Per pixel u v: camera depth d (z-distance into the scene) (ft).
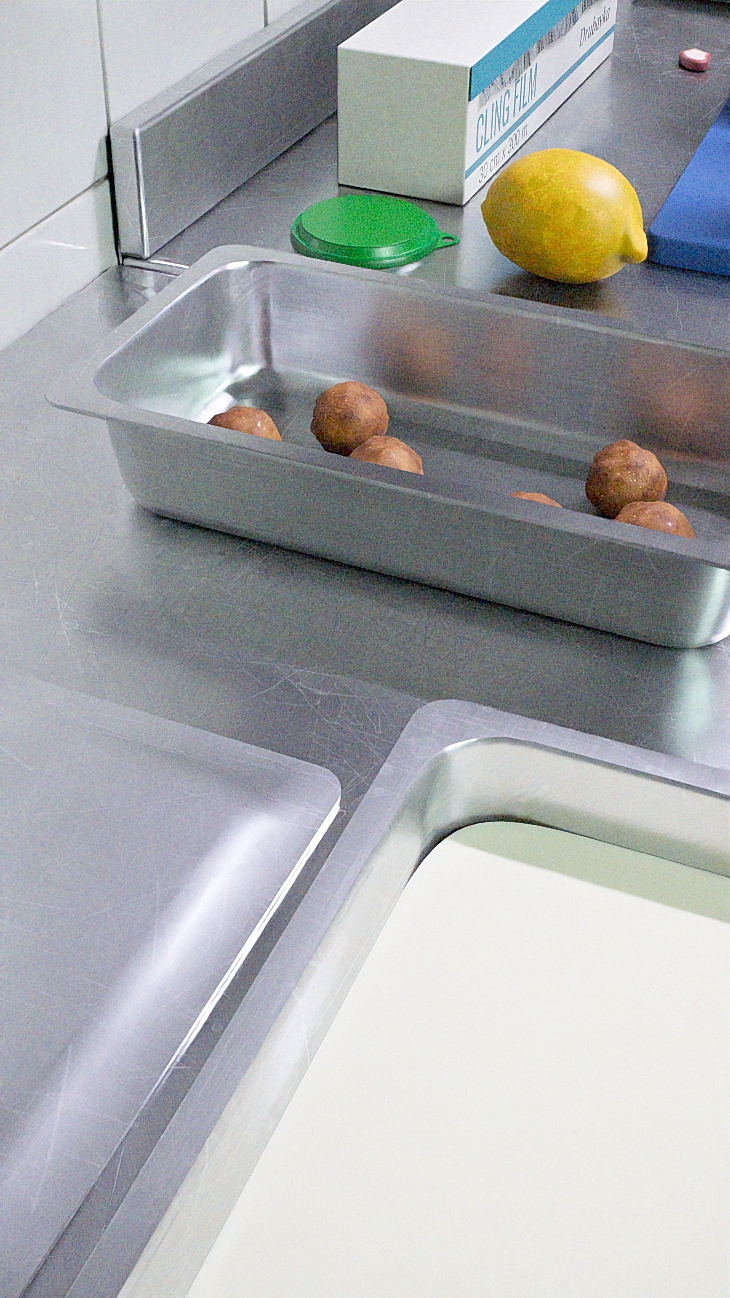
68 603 2.209
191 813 1.859
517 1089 1.450
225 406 2.611
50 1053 1.589
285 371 2.667
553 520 1.998
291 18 3.438
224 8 3.253
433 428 2.567
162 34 3.053
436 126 3.207
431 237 3.123
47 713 2.006
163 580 2.252
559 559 2.083
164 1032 1.623
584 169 2.866
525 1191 1.367
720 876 1.655
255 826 1.846
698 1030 1.503
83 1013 1.629
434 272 3.042
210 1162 1.289
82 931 1.716
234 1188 1.345
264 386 2.662
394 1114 1.428
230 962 1.697
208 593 2.229
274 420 2.583
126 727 1.992
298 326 2.621
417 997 1.533
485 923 1.607
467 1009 1.522
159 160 3.011
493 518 2.082
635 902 1.631
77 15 2.771
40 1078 1.565
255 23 3.396
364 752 1.973
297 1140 1.405
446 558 2.166
